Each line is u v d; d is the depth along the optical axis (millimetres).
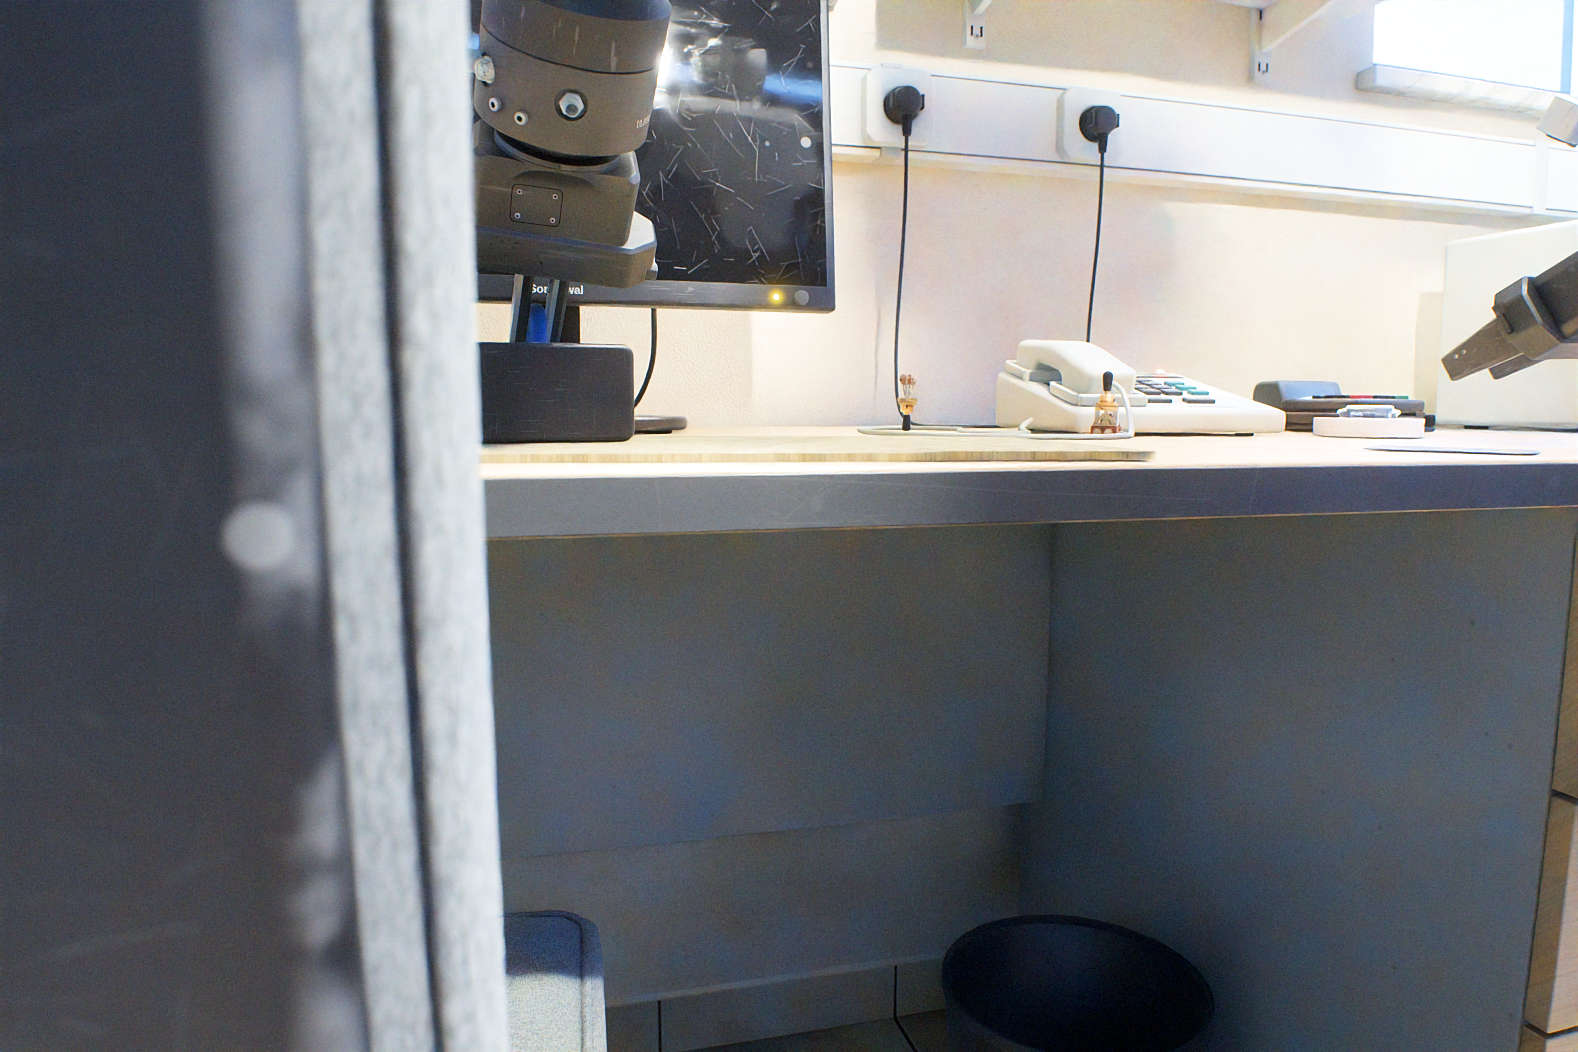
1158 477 434
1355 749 752
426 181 140
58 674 114
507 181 507
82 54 103
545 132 476
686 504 382
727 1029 1215
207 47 105
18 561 111
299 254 116
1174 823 969
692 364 1123
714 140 878
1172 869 973
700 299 878
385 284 142
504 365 500
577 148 484
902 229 1094
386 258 141
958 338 1203
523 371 503
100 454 111
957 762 1179
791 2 898
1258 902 856
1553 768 602
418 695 153
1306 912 802
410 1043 162
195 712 118
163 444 112
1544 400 1146
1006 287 1212
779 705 1114
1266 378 1323
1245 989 873
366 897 153
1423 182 1310
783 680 1112
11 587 112
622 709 1068
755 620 1096
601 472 374
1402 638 709
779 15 894
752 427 1100
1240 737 876
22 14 101
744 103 886
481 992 166
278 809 123
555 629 1041
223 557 115
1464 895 661
